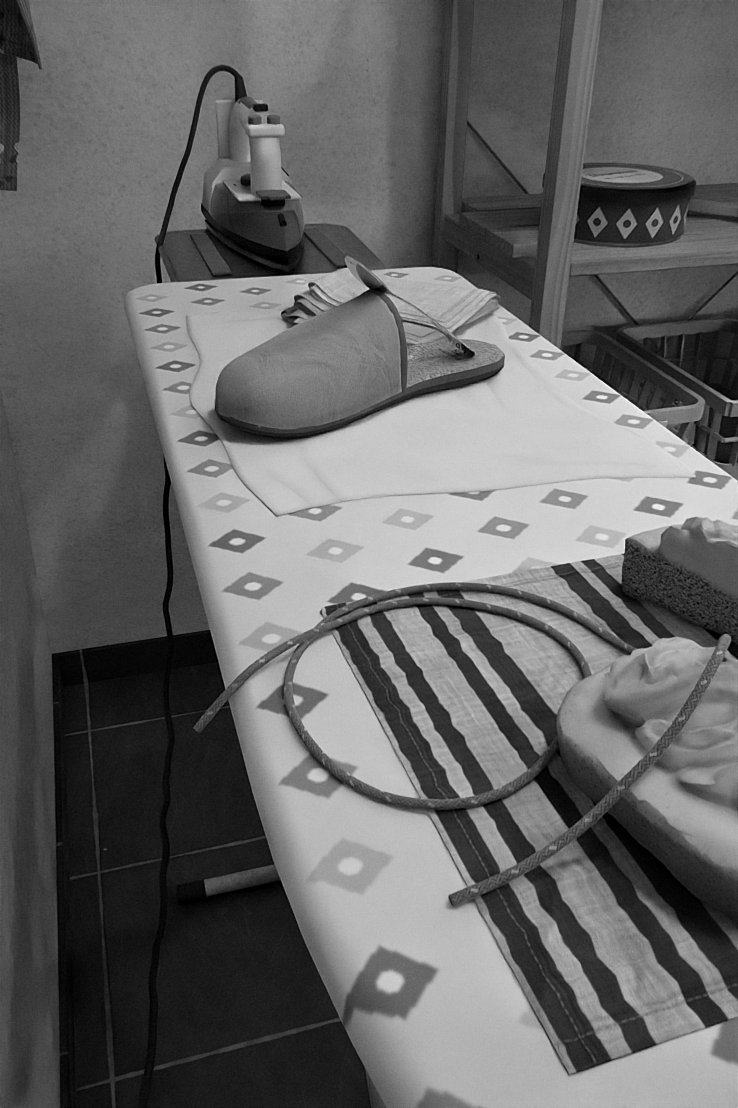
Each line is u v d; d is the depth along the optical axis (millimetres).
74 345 1558
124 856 1514
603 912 344
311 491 614
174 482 644
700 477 640
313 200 1549
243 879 1450
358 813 383
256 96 1452
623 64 1581
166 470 1124
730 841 331
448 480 630
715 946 333
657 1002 315
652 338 1853
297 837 374
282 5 1403
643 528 581
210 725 1774
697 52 1605
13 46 1185
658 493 620
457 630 487
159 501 1735
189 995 1314
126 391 1618
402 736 420
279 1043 1259
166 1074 1223
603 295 1778
